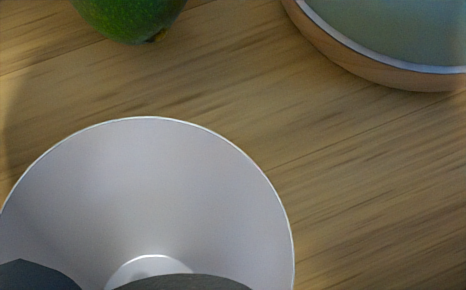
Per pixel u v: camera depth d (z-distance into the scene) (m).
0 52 0.368
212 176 0.294
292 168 0.356
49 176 0.276
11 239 0.270
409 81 0.356
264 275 0.291
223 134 0.360
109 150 0.286
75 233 0.303
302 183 0.354
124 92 0.364
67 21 0.375
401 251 0.346
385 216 0.351
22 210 0.272
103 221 0.309
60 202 0.290
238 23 0.381
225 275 0.312
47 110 0.359
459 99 0.374
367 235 0.348
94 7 0.336
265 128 0.362
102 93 0.364
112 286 0.318
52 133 0.355
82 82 0.365
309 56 0.377
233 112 0.364
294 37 0.380
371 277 0.341
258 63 0.374
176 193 0.307
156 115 0.361
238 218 0.299
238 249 0.305
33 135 0.354
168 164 0.296
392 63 0.345
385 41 0.331
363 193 0.354
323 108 0.368
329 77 0.373
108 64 0.369
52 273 0.116
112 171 0.295
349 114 0.367
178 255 0.323
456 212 0.354
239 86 0.369
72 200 0.294
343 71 0.375
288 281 0.263
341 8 0.326
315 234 0.346
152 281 0.090
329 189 0.354
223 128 0.361
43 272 0.116
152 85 0.367
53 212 0.289
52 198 0.285
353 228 0.348
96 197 0.301
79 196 0.295
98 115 0.360
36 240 0.286
